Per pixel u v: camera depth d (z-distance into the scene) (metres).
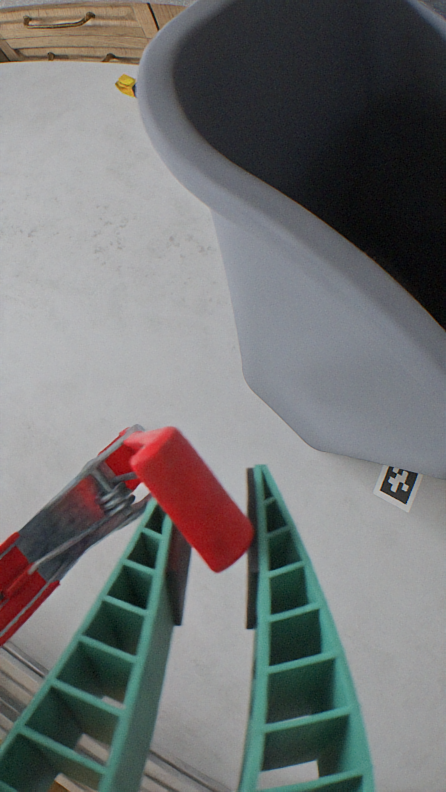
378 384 0.113
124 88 0.440
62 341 0.515
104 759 0.449
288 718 0.063
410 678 0.306
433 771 0.259
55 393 0.522
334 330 0.114
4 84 0.547
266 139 0.139
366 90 0.137
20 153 0.537
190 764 0.433
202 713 0.431
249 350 0.254
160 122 0.087
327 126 0.154
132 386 0.474
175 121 0.085
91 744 0.458
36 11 0.578
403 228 0.250
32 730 0.065
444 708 0.272
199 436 0.438
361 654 0.342
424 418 0.096
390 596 0.330
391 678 0.320
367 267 0.066
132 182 0.460
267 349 0.211
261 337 0.201
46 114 0.513
